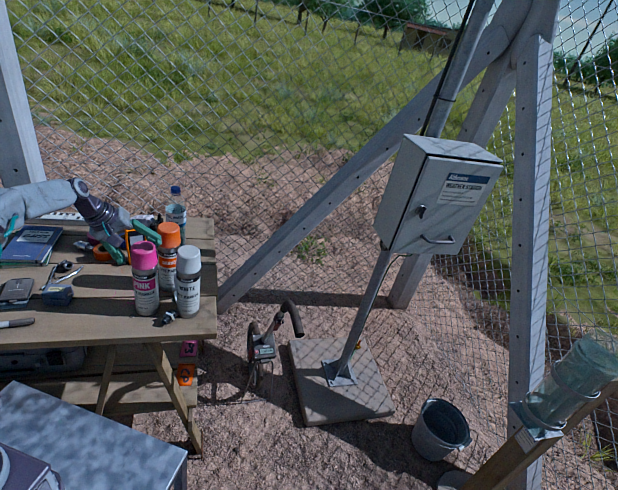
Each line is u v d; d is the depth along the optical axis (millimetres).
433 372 2075
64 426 903
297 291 2318
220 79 7012
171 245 1025
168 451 904
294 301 2333
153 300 1008
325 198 1811
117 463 860
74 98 4621
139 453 887
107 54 6748
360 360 1971
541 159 1473
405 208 1076
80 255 1177
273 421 1647
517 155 1535
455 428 1669
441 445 1514
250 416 1644
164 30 10241
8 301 966
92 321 976
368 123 6463
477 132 1774
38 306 981
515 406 1124
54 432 888
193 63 6994
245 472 1450
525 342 1474
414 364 2096
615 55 28990
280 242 1907
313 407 1684
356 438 1658
